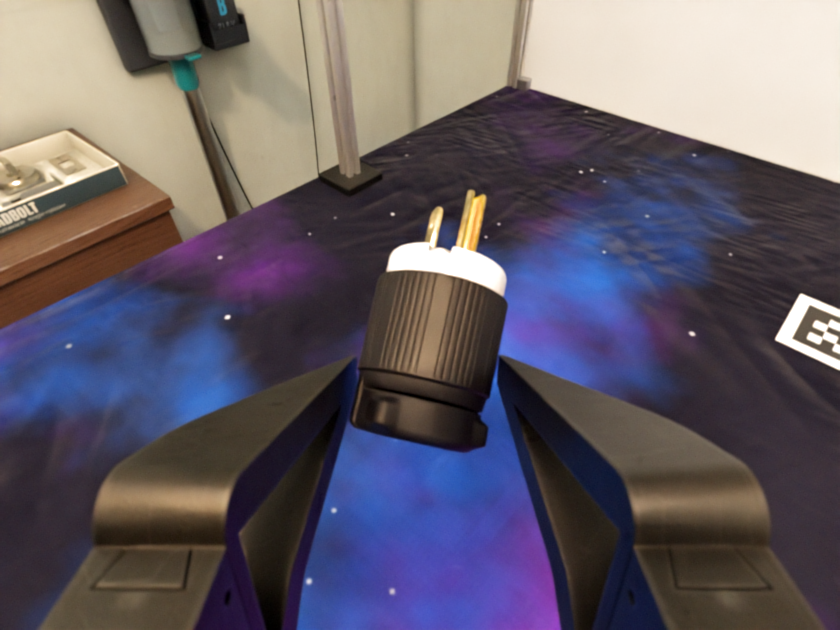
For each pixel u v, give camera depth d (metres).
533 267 0.510
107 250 0.694
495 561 0.308
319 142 1.336
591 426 0.088
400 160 0.673
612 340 0.438
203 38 0.961
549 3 0.753
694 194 0.608
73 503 0.336
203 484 0.070
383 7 1.285
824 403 0.390
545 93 0.836
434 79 1.451
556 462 0.115
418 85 1.505
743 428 0.374
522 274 0.503
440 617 0.286
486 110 0.788
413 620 0.285
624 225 0.563
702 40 0.644
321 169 1.388
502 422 0.379
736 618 0.060
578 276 0.500
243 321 0.457
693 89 0.681
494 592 0.296
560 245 0.537
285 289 0.488
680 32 0.656
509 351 0.430
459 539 0.317
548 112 0.781
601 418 0.091
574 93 0.802
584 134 0.726
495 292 0.129
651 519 0.068
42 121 0.851
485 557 0.310
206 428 0.087
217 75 1.041
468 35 1.295
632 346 0.433
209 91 1.044
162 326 0.453
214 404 0.392
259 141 1.193
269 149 1.226
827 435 0.370
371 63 1.343
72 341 0.440
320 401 0.110
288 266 0.513
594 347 0.432
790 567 0.305
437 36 1.362
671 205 0.591
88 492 0.341
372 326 0.130
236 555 0.072
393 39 1.362
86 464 0.356
